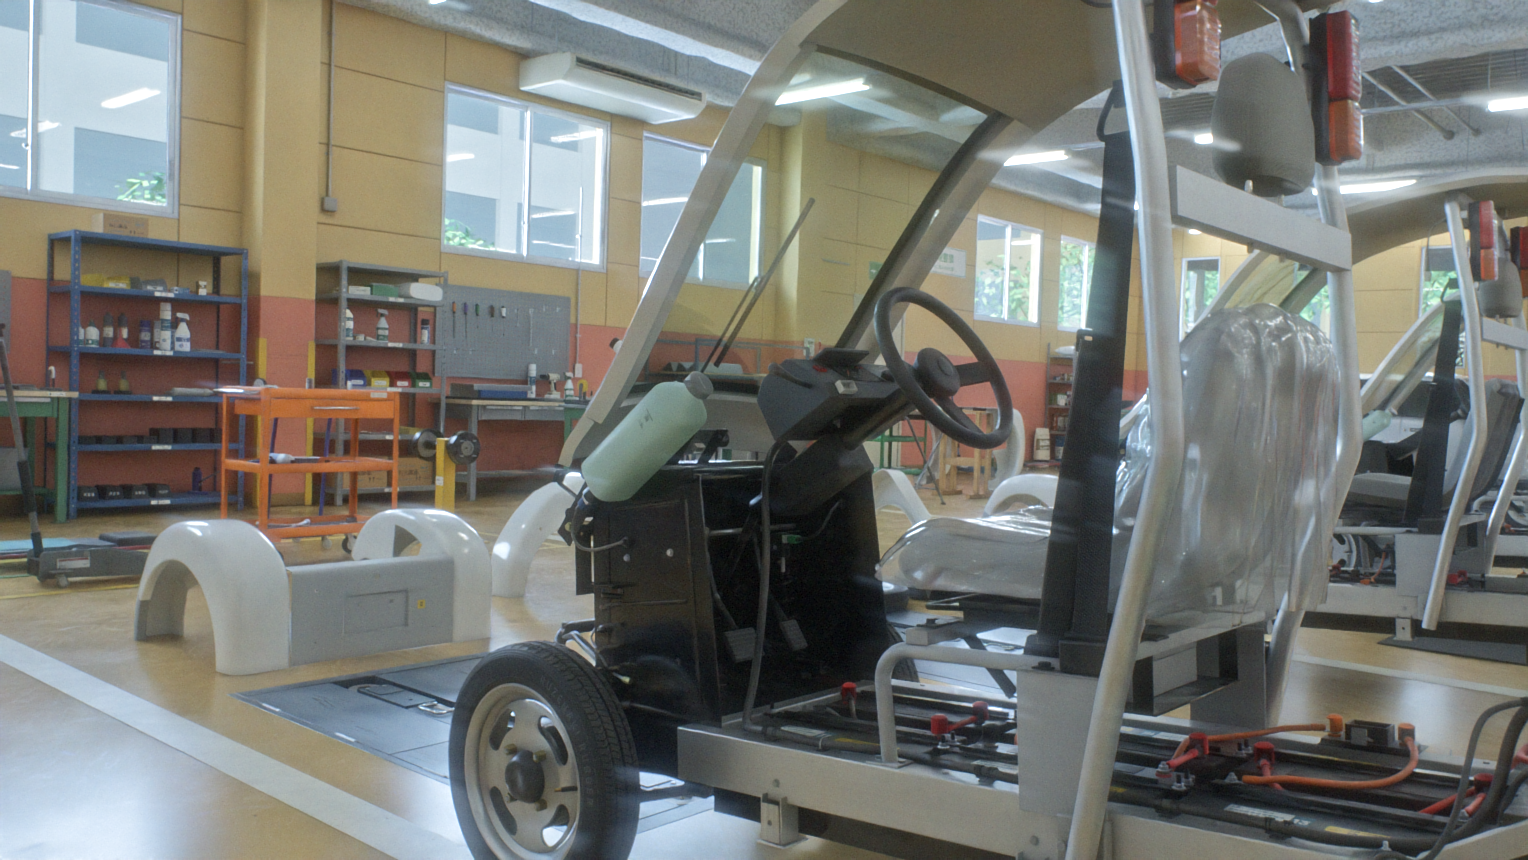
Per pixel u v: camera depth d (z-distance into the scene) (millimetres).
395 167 9701
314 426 9284
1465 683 4255
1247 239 1681
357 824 2552
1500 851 1323
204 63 8549
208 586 3862
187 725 3230
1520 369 4143
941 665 4266
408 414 9888
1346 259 1990
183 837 2453
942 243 2526
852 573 2565
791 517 2675
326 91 9237
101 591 5164
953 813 1767
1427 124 14872
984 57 2169
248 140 8734
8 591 5092
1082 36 2161
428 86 9892
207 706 3428
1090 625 1638
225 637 3797
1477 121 14521
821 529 2529
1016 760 1877
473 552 4451
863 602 2546
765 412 2191
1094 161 15485
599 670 2273
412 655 4152
